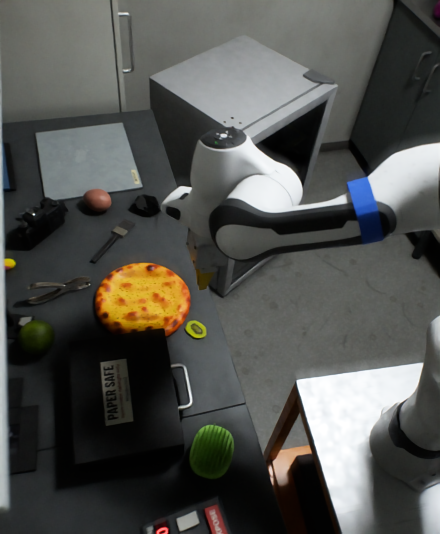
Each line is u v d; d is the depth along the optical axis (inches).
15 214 51.34
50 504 34.85
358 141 108.87
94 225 51.17
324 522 54.29
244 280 89.78
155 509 35.13
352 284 90.95
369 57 97.63
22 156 56.87
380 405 46.16
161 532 31.88
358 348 82.72
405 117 91.95
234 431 38.96
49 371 40.96
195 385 41.11
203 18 83.11
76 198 53.25
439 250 97.70
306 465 57.92
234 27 85.72
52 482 35.74
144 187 55.14
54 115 63.08
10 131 59.44
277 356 80.73
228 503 35.70
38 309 44.53
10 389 39.53
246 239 27.42
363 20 91.06
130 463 36.93
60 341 42.73
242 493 36.19
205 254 35.25
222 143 29.08
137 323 43.91
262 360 80.09
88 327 43.76
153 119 62.85
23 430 37.62
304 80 69.81
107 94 62.73
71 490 35.50
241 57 72.41
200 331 44.05
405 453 39.96
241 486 36.48
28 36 54.89
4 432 20.11
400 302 89.20
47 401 39.39
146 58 85.95
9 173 54.43
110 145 58.66
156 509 35.13
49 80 59.38
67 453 37.05
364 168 111.53
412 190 24.26
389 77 94.63
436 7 78.85
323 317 86.04
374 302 88.79
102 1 54.06
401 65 90.64
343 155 113.86
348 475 42.05
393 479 42.11
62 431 38.03
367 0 88.22
